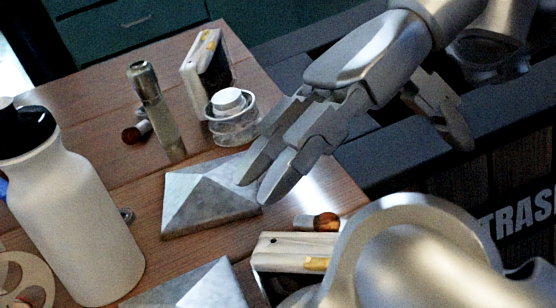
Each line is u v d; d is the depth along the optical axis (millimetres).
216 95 685
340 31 1051
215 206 579
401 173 697
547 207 831
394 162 714
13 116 442
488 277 177
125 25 2333
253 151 431
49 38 2711
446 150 707
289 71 977
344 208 551
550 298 175
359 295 189
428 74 439
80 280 504
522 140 751
